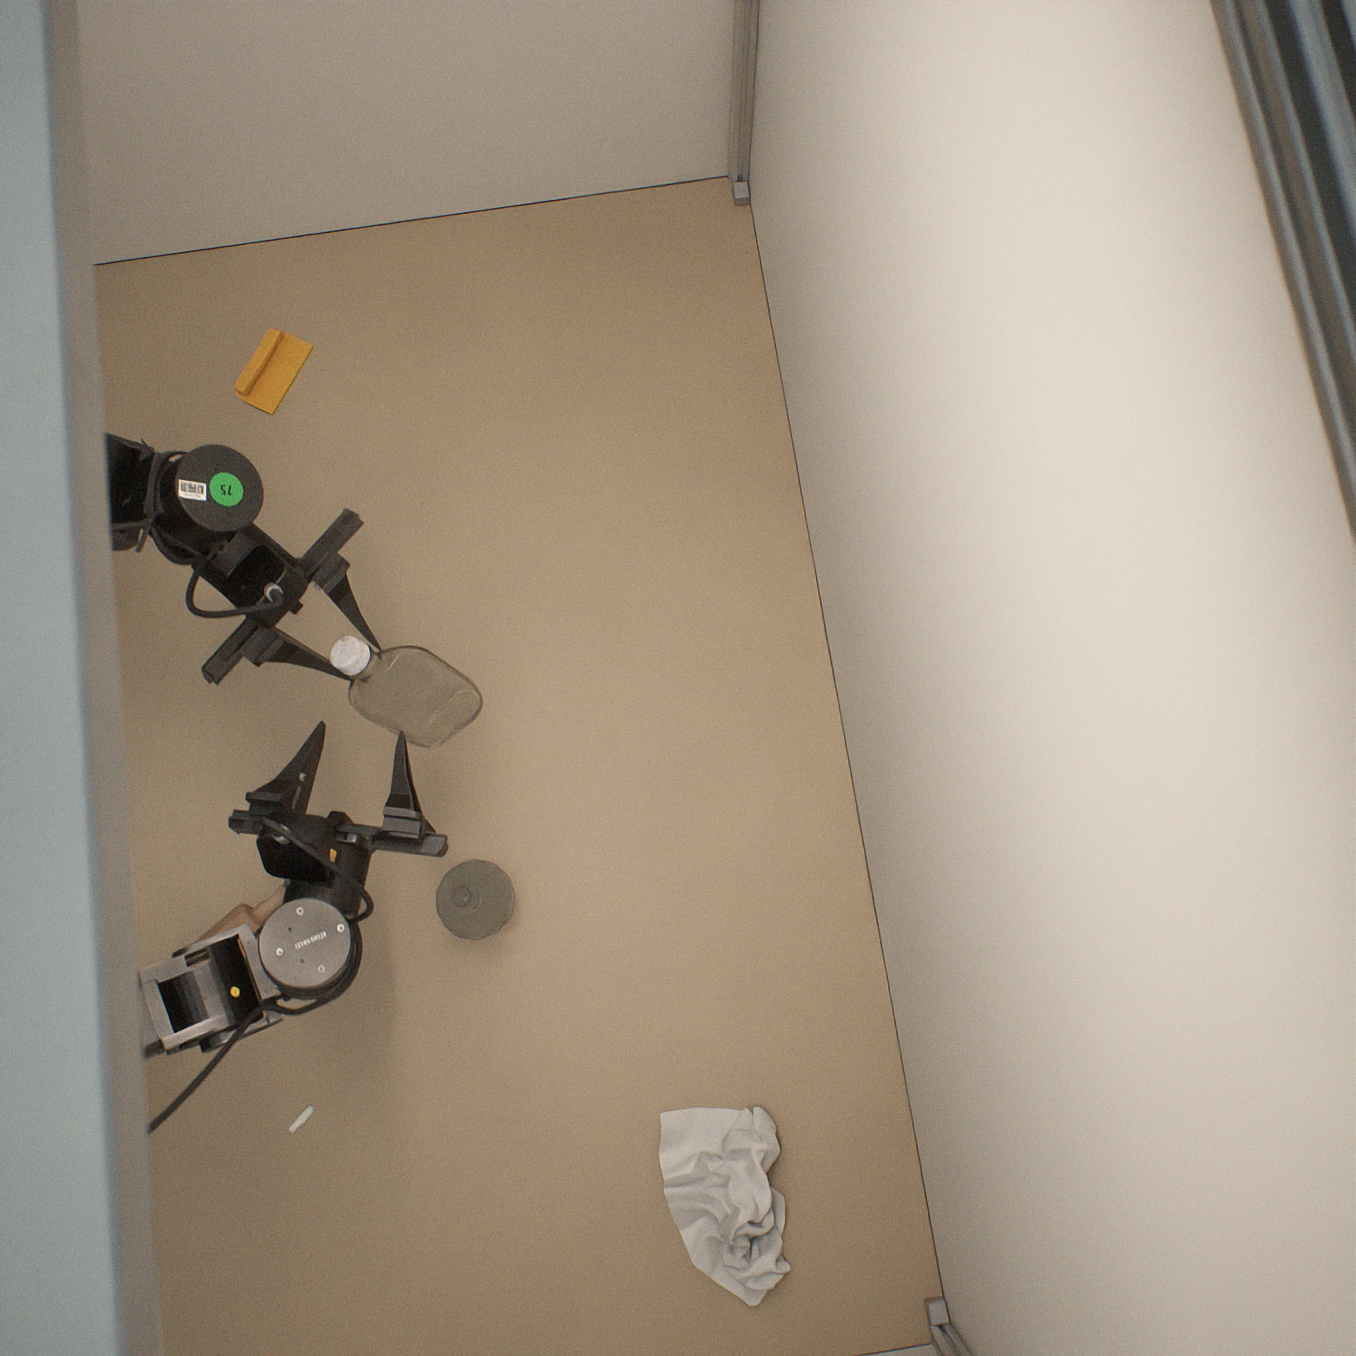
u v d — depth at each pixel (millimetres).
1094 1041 603
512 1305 1200
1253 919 411
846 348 975
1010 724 667
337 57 1162
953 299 655
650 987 1257
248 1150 1229
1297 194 286
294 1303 1201
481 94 1240
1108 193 440
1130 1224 589
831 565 1222
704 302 1403
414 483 1363
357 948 935
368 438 1373
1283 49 288
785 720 1310
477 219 1425
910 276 739
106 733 249
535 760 1303
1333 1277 392
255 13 1096
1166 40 380
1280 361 343
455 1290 1203
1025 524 590
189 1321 1198
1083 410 494
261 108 1212
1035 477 565
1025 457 575
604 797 1295
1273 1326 443
